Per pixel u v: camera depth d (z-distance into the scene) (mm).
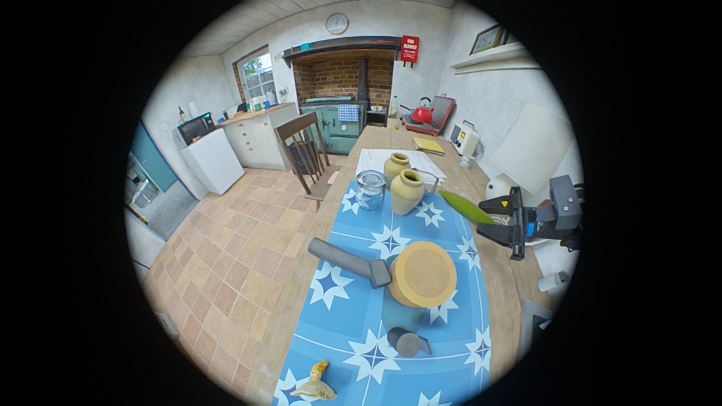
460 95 654
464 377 64
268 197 1397
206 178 1162
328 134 1815
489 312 130
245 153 1608
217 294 611
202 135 962
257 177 1696
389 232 270
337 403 61
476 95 484
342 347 126
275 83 1263
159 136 535
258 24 546
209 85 916
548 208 84
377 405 58
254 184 1579
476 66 390
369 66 1364
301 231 1103
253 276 783
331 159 1986
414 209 314
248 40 735
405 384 79
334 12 580
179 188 1615
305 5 465
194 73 609
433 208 316
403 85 1107
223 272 749
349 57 1194
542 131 108
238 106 1318
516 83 201
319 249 197
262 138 1366
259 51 944
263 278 786
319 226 280
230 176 1475
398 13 517
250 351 403
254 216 1195
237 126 1262
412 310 160
